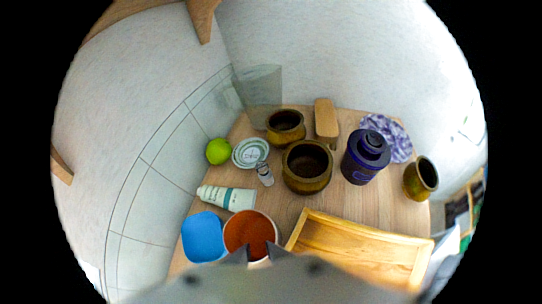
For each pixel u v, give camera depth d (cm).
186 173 27.2
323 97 39.7
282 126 36.1
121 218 11.1
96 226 5.5
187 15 15.3
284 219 23.7
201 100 28.8
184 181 26.7
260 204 26.4
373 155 18.5
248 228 23.6
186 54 20.9
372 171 18.7
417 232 12.9
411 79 20.2
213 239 22.6
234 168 33.1
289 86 40.2
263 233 22.6
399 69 20.6
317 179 19.5
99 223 6.4
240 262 7.1
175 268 18.6
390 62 20.8
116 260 6.5
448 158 28.3
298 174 27.3
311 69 33.2
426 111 23.7
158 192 19.9
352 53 24.7
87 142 5.8
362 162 18.6
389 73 23.6
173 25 13.9
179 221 24.7
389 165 24.5
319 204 24.0
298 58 31.5
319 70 32.6
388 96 29.4
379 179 23.4
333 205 23.2
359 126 31.9
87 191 5.4
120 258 7.7
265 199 26.8
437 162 36.1
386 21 11.7
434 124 24.2
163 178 21.2
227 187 30.2
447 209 42.5
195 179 30.1
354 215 20.9
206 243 22.1
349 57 26.0
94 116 6.5
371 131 19.7
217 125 36.4
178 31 16.0
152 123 18.2
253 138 35.0
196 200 29.3
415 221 14.7
